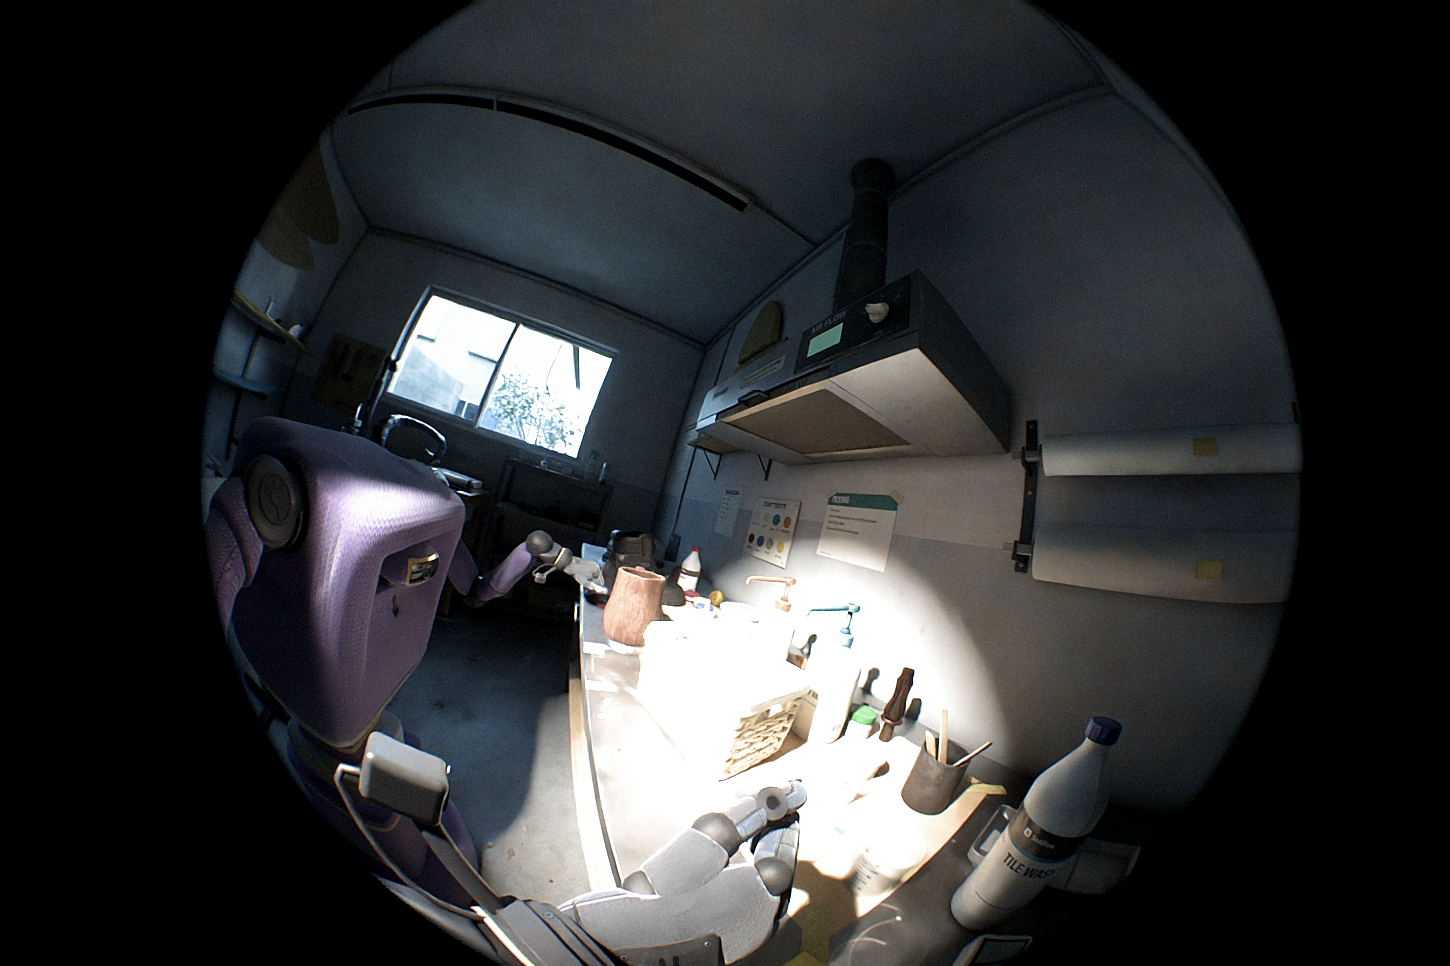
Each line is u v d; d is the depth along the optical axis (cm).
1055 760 25.6
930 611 57.9
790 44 50.1
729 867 6.8
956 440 55.5
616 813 20.1
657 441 279.4
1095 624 30.4
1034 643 38.1
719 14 38.8
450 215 134.2
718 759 29.2
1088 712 25.4
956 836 19.2
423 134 59.4
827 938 8.3
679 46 52.7
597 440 251.9
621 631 56.1
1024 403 51.4
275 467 10.3
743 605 85.6
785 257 167.8
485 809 48.5
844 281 86.8
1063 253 43.8
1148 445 24.5
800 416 69.5
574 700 108.8
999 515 51.6
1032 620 40.0
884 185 92.7
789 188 119.3
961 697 45.0
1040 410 48.1
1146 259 25.8
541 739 94.7
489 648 140.5
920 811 24.5
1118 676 23.8
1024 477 48.8
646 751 31.4
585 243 176.7
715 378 236.3
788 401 62.8
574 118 79.7
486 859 30.5
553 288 225.8
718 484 174.2
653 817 21.0
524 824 51.1
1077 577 30.7
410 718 63.3
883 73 53.8
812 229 141.9
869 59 49.7
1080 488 38.8
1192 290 17.7
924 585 61.3
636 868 14.2
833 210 126.2
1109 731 10.0
